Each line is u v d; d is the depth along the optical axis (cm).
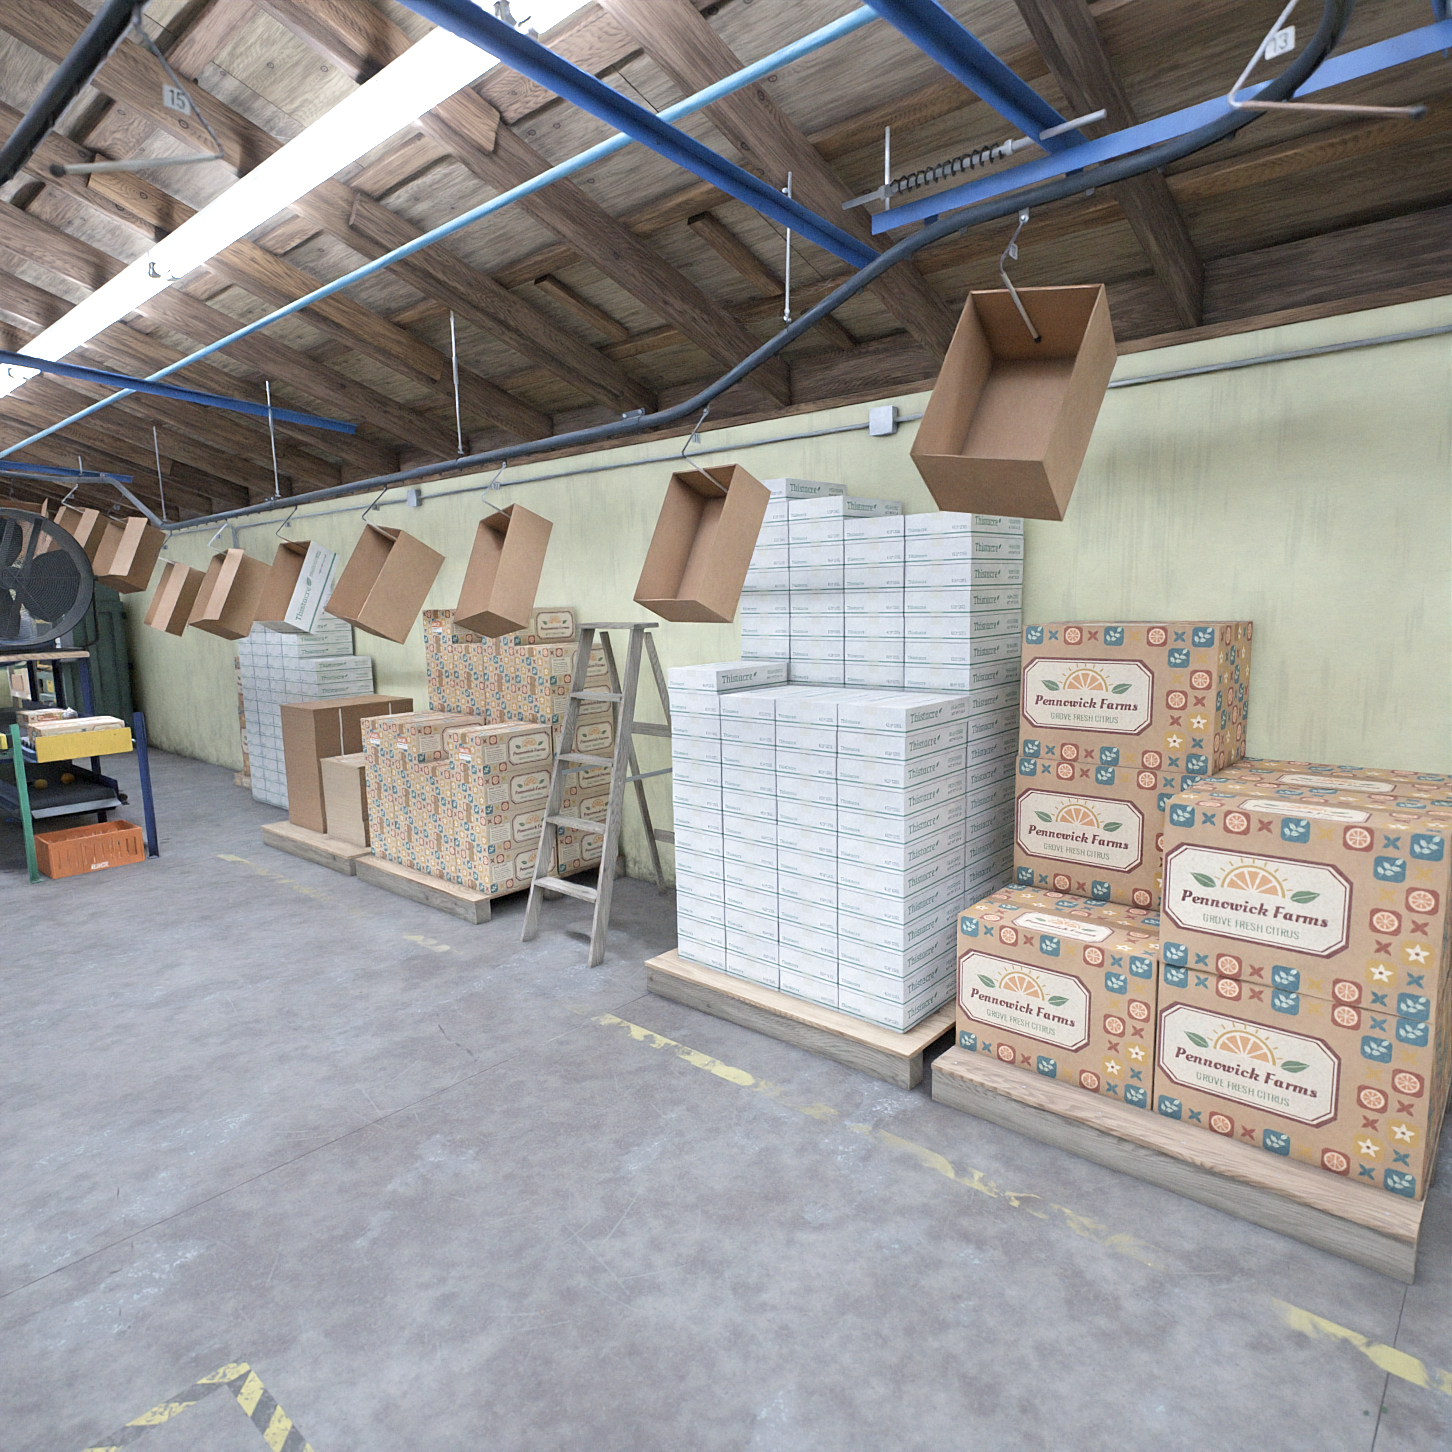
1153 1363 194.1
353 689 691.1
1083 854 308.5
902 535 337.8
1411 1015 219.0
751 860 347.8
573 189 324.5
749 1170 261.5
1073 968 273.1
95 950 442.9
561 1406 187.3
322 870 564.4
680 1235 235.9
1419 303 269.7
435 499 621.2
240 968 416.1
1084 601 343.7
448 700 554.1
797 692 350.9
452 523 611.4
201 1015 369.7
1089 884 308.4
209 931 464.3
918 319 338.4
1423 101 236.7
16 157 192.8
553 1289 218.8
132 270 398.1
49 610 673.9
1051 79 251.3
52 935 464.9
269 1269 228.0
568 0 215.9
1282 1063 238.9
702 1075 313.4
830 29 207.1
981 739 338.3
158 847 628.5
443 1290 219.4
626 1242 233.9
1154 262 281.0
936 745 313.2
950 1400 186.4
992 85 199.5
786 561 374.2
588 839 515.0
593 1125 285.6
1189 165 271.4
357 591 461.1
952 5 235.3
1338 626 292.3
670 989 371.6
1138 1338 200.5
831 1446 177.1
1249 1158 240.9
